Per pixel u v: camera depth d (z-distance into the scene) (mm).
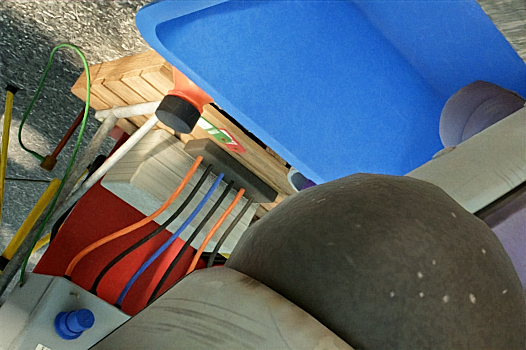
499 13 187
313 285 51
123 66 2178
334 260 51
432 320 52
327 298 50
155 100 2147
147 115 2275
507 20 188
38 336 1899
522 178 61
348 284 51
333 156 729
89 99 2233
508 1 182
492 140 66
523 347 55
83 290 1980
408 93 786
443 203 57
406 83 783
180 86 743
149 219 2220
